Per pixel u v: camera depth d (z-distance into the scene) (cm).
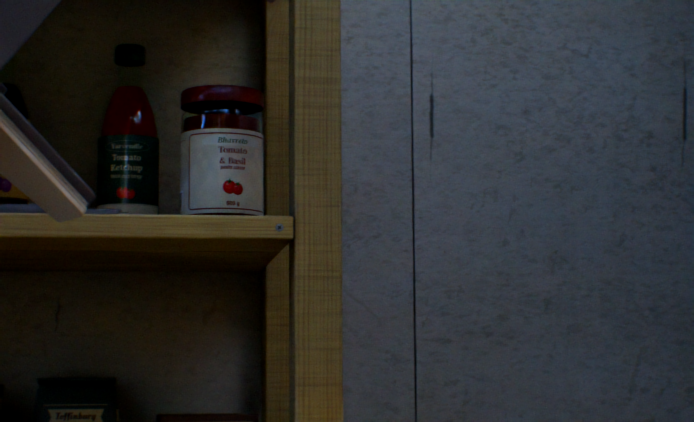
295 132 115.5
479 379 148.5
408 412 147.0
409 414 147.0
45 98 145.3
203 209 127.5
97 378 136.1
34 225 111.0
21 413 141.0
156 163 138.5
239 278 146.0
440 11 152.9
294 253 114.4
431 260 149.3
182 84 147.6
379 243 148.7
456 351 148.5
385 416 146.5
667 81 155.9
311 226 114.7
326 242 114.7
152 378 143.4
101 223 111.9
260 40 149.5
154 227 112.5
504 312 149.8
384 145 150.1
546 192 152.2
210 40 148.6
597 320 151.3
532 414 148.9
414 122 150.9
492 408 148.4
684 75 156.3
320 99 116.1
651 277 152.8
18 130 50.5
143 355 143.6
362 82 150.6
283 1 145.5
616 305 151.8
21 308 142.3
